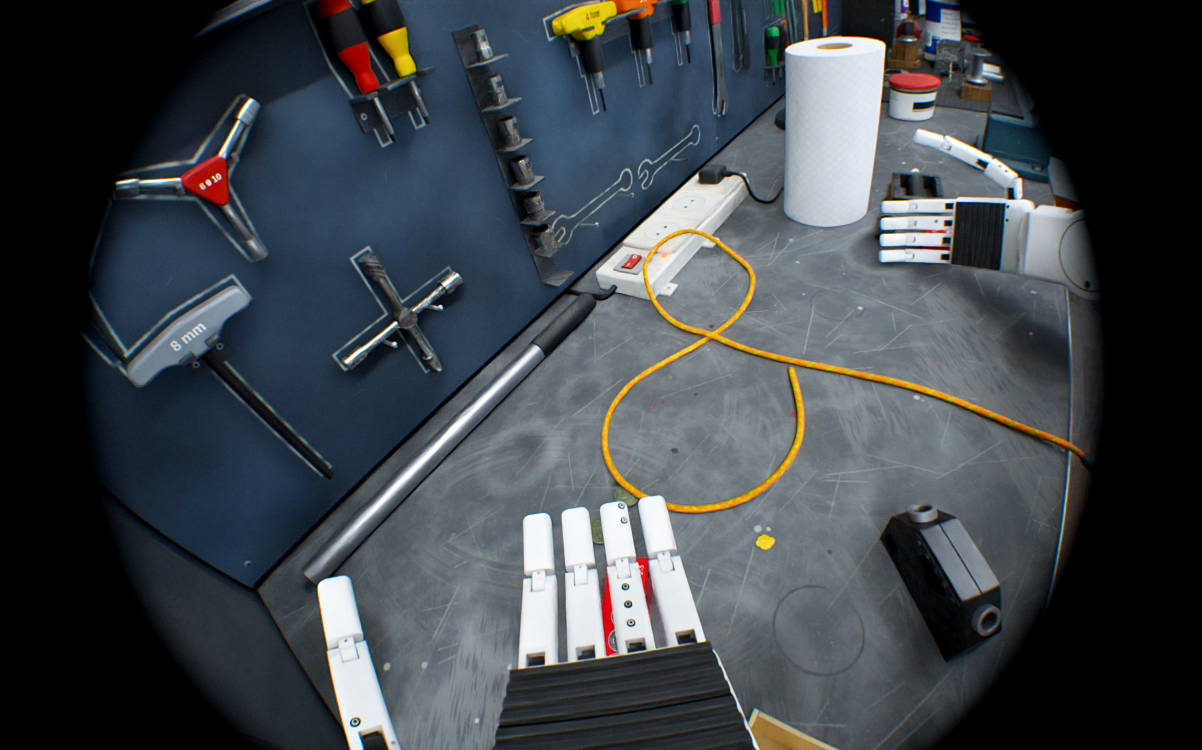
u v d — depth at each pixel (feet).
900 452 1.211
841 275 1.805
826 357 1.521
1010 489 1.046
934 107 2.885
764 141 2.970
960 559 0.810
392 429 1.611
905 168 2.326
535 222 1.749
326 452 1.430
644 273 1.913
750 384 1.516
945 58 3.350
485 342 1.839
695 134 2.639
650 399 1.571
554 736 0.395
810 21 3.611
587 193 2.055
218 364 1.063
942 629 0.833
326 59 1.082
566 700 0.441
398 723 1.001
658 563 0.676
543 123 1.733
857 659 0.895
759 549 1.127
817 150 1.854
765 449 1.328
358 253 1.331
